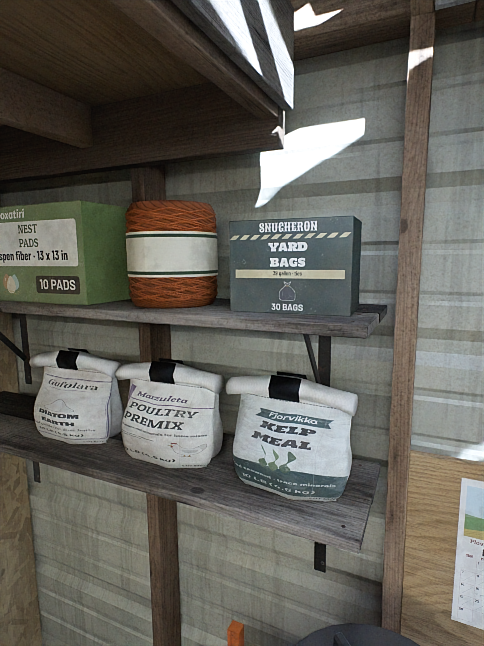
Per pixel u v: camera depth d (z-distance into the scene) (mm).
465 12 703
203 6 462
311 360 744
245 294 681
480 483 755
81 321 1271
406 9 698
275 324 600
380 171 835
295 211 936
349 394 678
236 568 1133
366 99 830
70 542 1414
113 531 1316
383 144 830
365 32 762
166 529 1142
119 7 432
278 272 654
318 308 639
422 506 805
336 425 678
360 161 848
